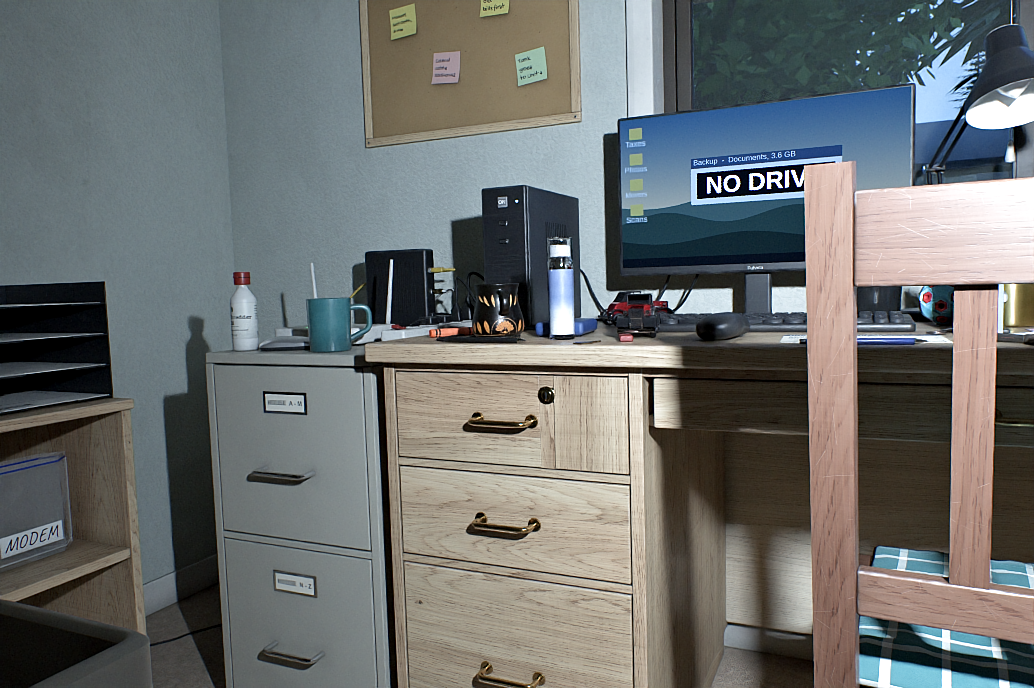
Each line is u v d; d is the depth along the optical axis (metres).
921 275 0.575
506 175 1.864
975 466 0.593
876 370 0.905
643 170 1.533
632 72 1.698
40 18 1.729
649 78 1.690
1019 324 1.135
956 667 0.680
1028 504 1.426
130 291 1.942
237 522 1.442
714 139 1.470
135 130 1.953
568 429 1.110
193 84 2.118
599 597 1.112
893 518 1.525
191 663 1.723
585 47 1.754
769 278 1.476
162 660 1.741
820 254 0.600
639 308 1.144
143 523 1.981
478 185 1.898
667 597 1.196
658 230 1.530
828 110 1.382
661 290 1.728
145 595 1.974
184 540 2.100
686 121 1.489
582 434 1.102
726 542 1.669
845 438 0.620
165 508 2.043
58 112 1.768
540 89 1.797
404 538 1.249
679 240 1.515
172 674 1.676
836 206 0.587
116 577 1.458
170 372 2.055
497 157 1.870
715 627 1.567
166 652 1.779
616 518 1.091
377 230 2.035
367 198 2.040
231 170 2.231
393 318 1.820
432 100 1.920
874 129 1.354
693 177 1.493
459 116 1.892
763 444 1.619
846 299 0.598
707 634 1.491
